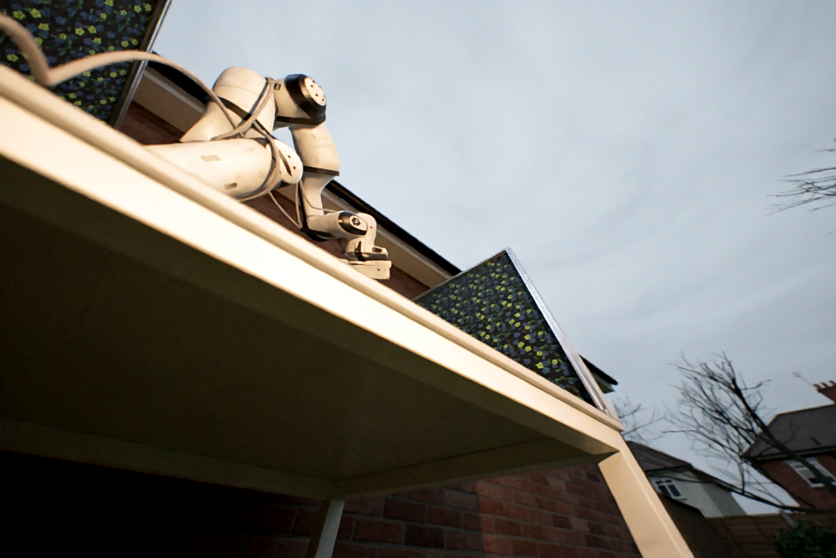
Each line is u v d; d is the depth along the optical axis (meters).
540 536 1.437
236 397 0.438
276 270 0.215
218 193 0.218
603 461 0.450
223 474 0.657
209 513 0.729
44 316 0.307
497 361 0.351
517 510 1.453
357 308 0.249
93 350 0.352
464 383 0.304
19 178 0.154
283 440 0.573
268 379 0.395
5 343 0.346
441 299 1.332
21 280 0.269
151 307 0.293
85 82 0.771
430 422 0.492
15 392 0.442
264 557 0.739
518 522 1.404
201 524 0.707
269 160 0.461
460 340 0.322
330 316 0.230
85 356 0.363
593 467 2.366
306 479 0.761
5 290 0.279
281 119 0.664
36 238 0.235
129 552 0.610
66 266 0.256
